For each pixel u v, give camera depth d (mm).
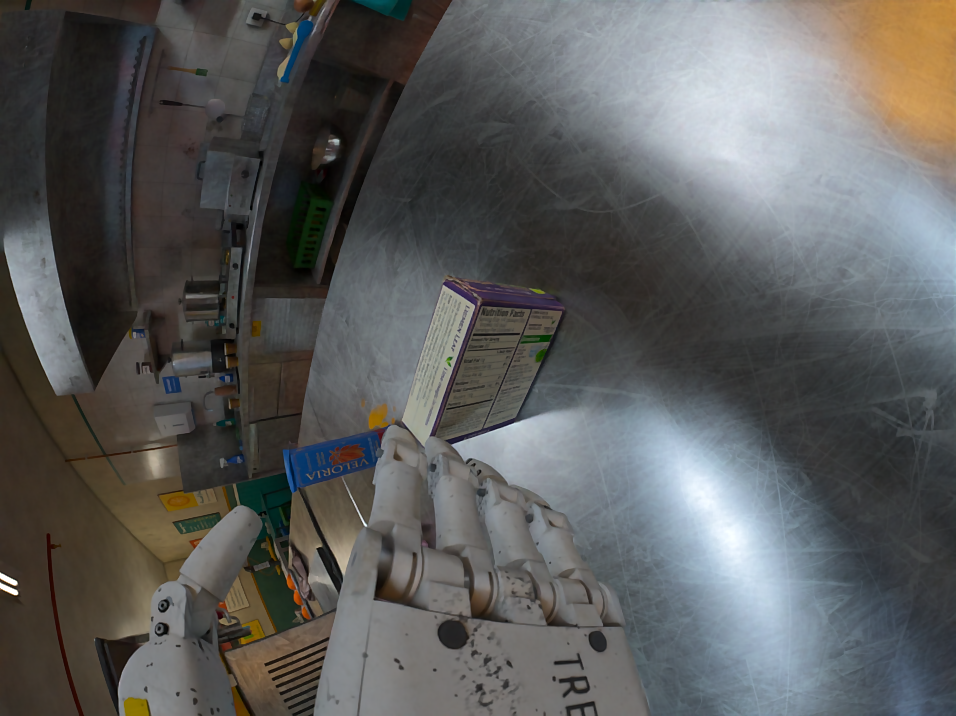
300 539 816
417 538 70
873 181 61
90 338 1044
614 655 55
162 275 1395
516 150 192
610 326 163
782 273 101
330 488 502
